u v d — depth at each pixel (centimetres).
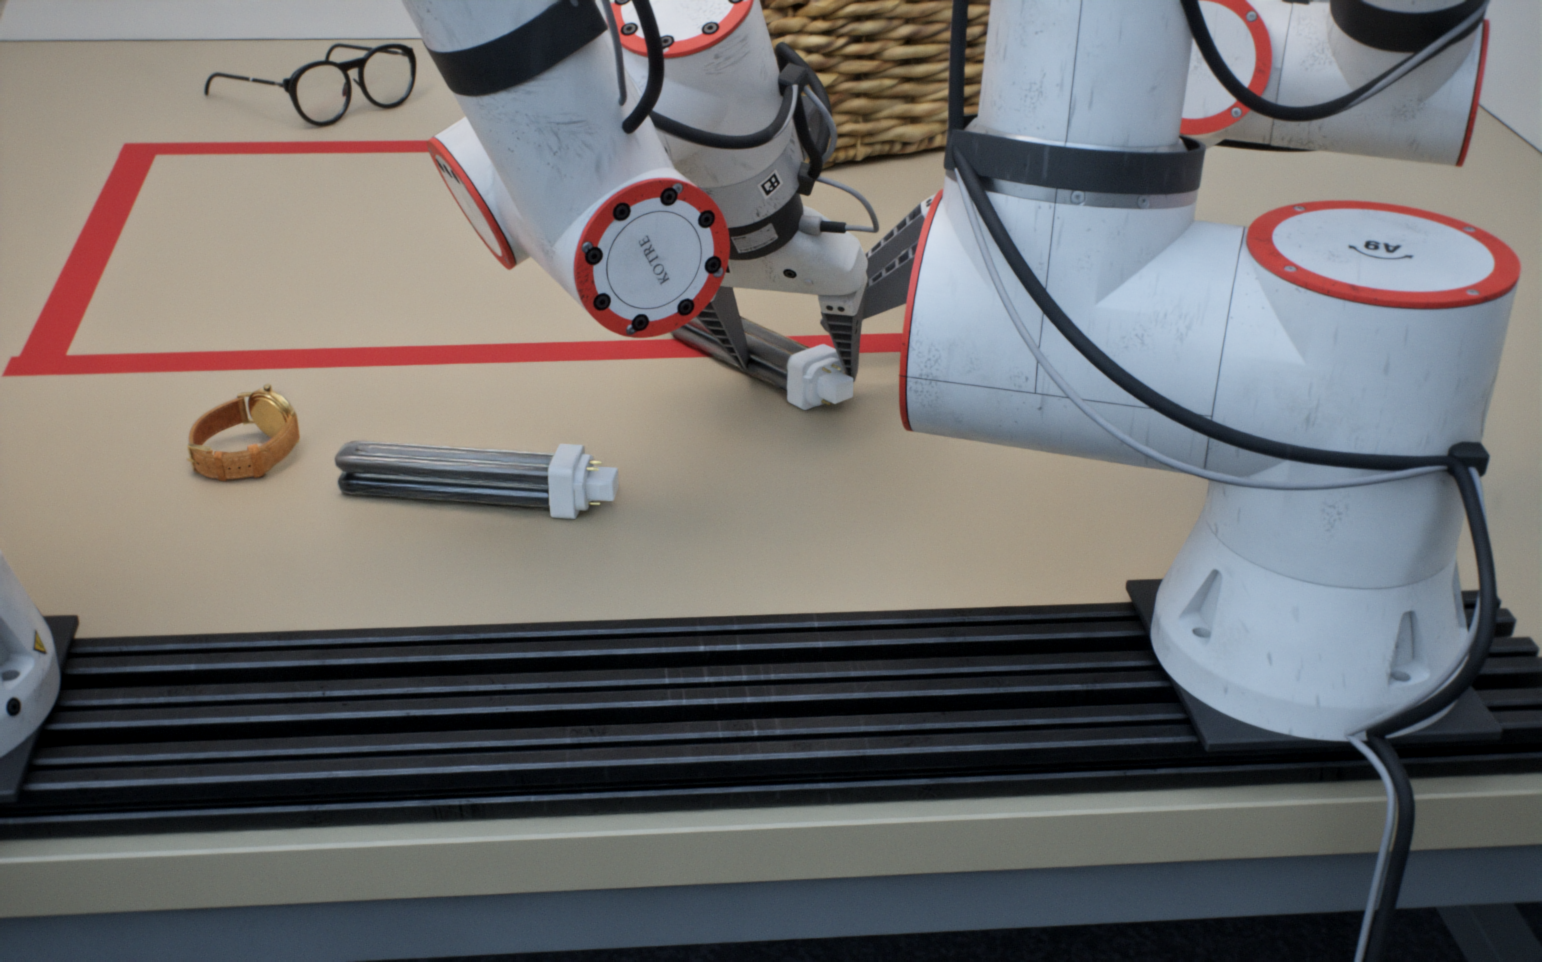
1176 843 93.6
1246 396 86.2
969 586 109.0
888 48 162.6
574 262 92.0
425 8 85.8
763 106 106.0
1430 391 84.4
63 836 88.4
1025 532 114.2
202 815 88.6
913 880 94.4
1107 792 93.3
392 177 161.6
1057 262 86.8
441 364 131.6
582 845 90.1
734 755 90.1
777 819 91.0
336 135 170.1
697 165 107.7
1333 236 88.4
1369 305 82.7
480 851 89.7
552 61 87.2
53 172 160.8
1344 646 89.8
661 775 90.1
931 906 95.3
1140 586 102.5
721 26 101.0
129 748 89.5
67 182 158.9
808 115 118.5
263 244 148.7
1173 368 86.7
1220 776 93.4
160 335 134.5
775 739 92.0
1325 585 89.3
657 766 89.8
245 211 154.4
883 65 162.9
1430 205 161.8
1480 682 97.9
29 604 91.2
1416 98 104.4
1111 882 95.7
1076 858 93.4
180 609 105.1
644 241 92.8
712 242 94.6
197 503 114.9
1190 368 86.5
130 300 139.3
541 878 90.8
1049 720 93.1
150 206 154.8
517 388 128.8
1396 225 89.7
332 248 148.4
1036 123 86.8
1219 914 97.4
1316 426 85.9
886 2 160.3
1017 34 86.6
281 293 141.0
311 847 88.7
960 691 95.1
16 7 189.7
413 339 134.9
